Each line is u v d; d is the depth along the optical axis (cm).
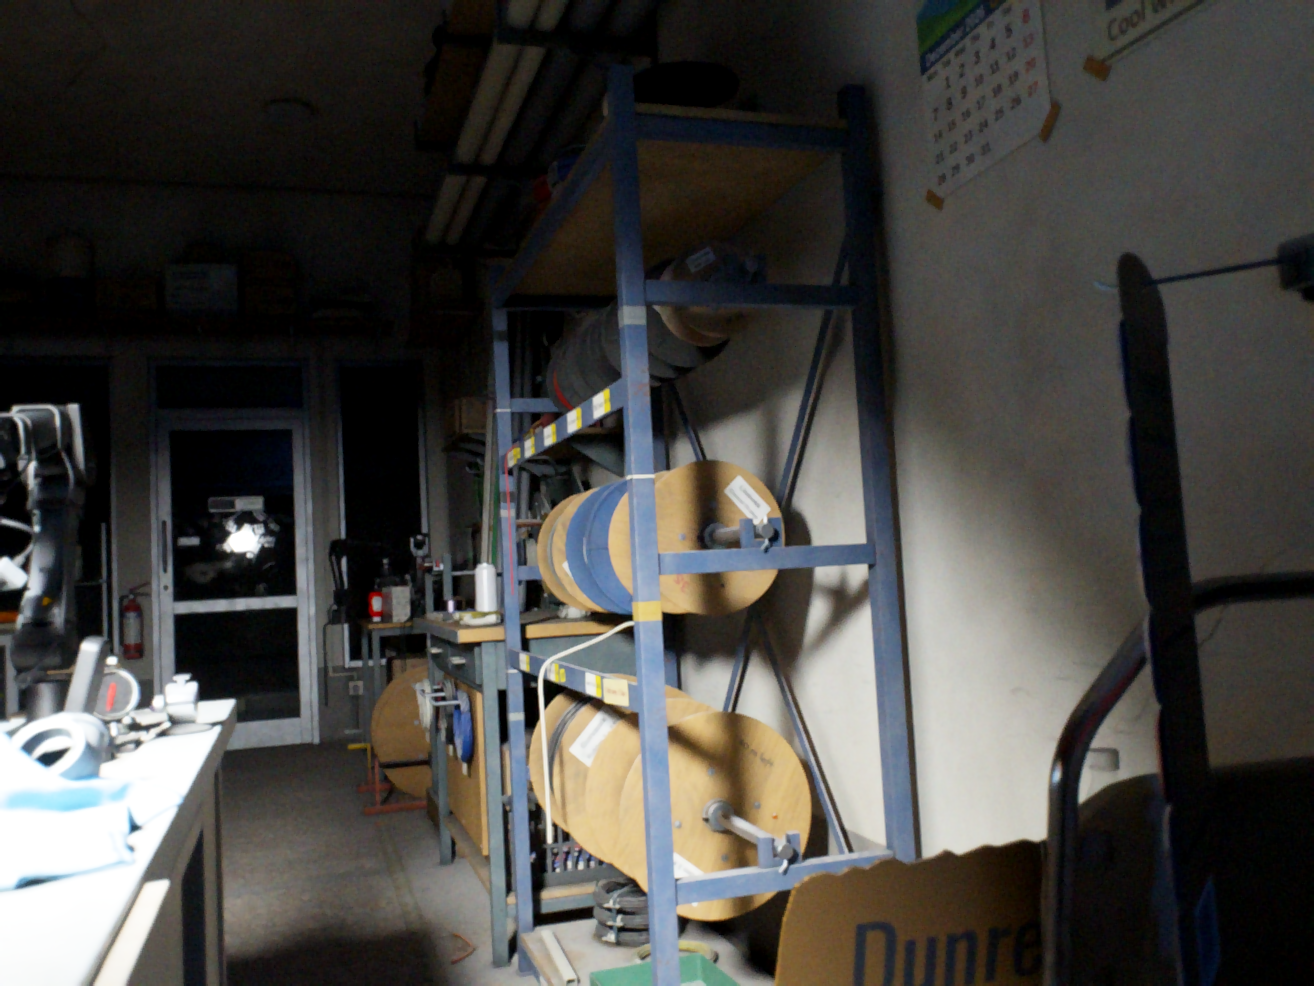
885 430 189.6
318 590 721.3
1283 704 117.9
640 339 178.0
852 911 84.0
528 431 380.9
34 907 64.3
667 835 172.7
